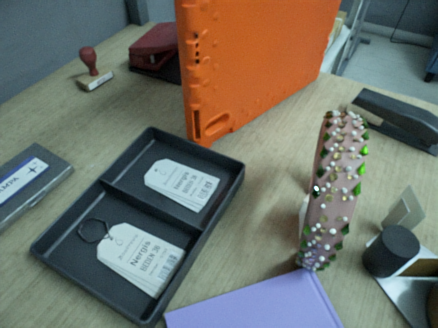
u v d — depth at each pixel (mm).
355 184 234
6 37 487
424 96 1949
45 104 506
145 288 310
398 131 454
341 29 1438
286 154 432
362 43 2375
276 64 428
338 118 264
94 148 442
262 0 334
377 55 2263
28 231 357
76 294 311
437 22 2220
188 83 346
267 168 416
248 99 432
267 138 453
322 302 288
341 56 1631
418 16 2254
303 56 465
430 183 398
